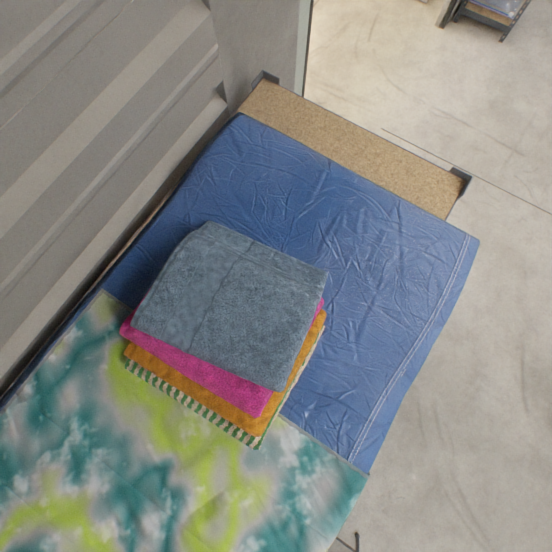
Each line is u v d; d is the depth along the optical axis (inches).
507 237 86.75
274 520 15.17
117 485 15.63
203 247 16.82
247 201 19.01
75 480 15.72
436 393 76.63
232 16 18.06
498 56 102.96
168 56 15.81
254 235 18.80
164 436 16.19
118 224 19.79
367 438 16.06
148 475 15.74
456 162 93.02
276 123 21.17
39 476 15.80
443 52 103.71
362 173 20.09
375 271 17.80
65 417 16.49
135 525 15.19
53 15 10.77
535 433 74.05
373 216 18.55
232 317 15.33
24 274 15.32
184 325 15.25
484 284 83.43
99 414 16.50
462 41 104.79
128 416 16.45
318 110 21.39
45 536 15.12
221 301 15.53
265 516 15.21
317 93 100.16
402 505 70.66
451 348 79.31
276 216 18.73
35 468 15.89
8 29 9.97
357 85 100.75
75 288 19.04
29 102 11.54
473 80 100.62
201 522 15.18
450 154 93.75
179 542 14.99
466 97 98.96
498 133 95.40
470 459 72.84
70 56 11.93
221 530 15.09
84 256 19.08
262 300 15.66
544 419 74.80
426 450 73.45
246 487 15.53
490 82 100.32
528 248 85.84
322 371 16.92
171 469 15.79
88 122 14.47
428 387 77.01
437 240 18.37
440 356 78.85
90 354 17.28
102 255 19.55
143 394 16.70
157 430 16.26
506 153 93.57
